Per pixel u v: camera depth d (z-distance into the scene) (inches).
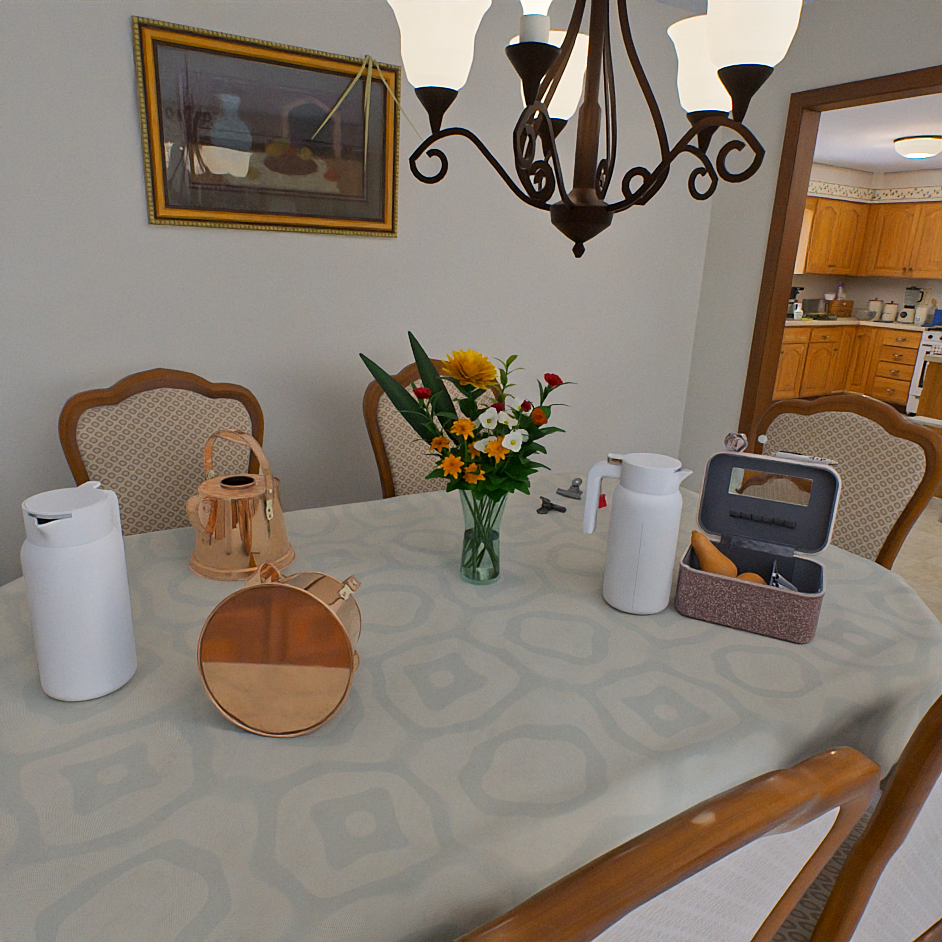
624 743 37.92
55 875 28.29
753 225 125.12
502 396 55.10
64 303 83.96
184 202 87.06
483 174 106.91
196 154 86.11
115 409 68.36
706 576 50.18
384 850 30.40
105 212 83.53
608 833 32.24
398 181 99.14
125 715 38.44
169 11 81.28
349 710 39.68
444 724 38.84
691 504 76.19
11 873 28.17
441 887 28.49
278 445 102.27
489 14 100.55
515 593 54.36
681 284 133.95
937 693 47.80
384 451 82.39
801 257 291.39
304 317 99.04
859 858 34.29
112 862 29.23
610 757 36.73
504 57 103.47
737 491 55.77
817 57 111.64
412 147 100.19
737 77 33.80
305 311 98.88
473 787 34.33
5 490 86.21
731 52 33.20
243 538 54.24
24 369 83.74
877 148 238.87
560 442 129.47
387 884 28.27
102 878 28.37
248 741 36.84
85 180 81.66
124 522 69.14
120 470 68.51
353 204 97.67
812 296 318.11
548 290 118.82
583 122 40.44
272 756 35.83
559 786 34.60
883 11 102.45
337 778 34.53
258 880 28.70
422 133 100.37
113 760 35.08
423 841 30.97
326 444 106.04
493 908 29.25
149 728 37.50
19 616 47.97
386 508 71.13
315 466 106.12
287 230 93.40
